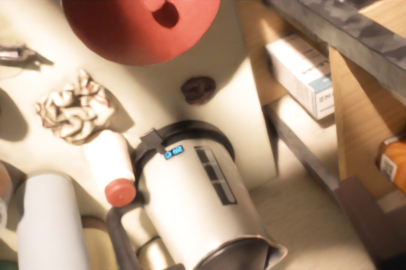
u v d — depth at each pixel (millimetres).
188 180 569
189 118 643
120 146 580
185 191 559
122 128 607
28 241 498
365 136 599
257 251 517
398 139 615
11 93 515
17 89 515
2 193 501
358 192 98
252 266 530
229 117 672
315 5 493
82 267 482
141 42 441
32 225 512
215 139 652
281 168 837
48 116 535
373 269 652
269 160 772
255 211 567
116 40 430
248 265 524
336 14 469
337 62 497
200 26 457
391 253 74
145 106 600
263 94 944
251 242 506
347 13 464
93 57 527
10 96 517
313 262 686
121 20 418
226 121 675
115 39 429
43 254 477
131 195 538
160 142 595
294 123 913
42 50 498
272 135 906
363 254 672
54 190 559
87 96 537
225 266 507
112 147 570
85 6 398
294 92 820
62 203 547
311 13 494
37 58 502
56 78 525
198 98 622
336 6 479
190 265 514
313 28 507
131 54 446
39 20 477
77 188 641
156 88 589
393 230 79
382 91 555
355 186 101
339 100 540
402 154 591
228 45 591
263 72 907
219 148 634
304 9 506
